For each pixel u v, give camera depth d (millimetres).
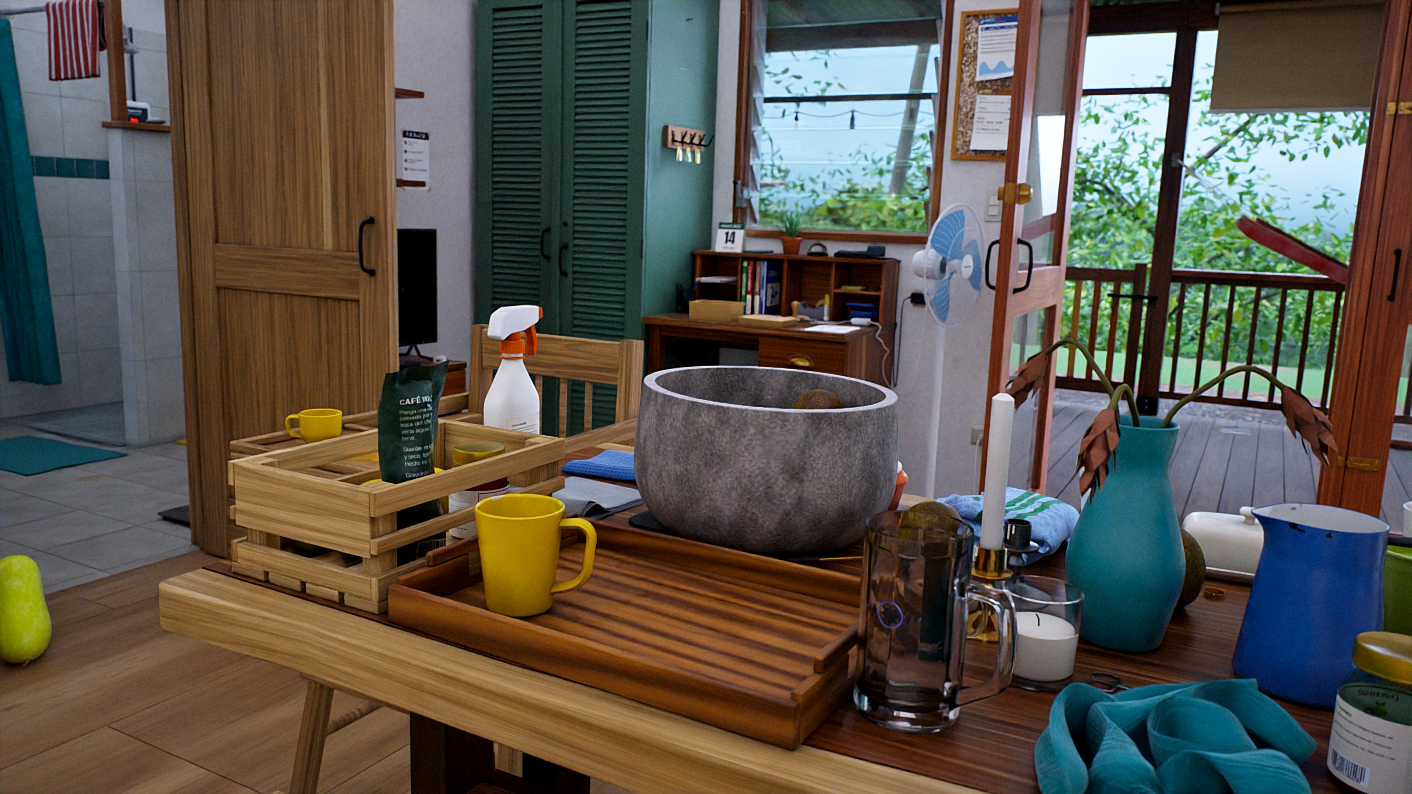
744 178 4270
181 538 3508
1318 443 941
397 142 3884
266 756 2154
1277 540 877
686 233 4144
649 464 1192
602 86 3877
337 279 2895
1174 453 5358
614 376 1951
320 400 3007
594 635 940
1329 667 850
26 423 5139
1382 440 3280
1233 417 6448
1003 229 2887
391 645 923
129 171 4543
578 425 4137
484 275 4261
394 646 921
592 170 3951
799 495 1119
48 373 5118
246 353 3138
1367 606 847
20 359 5168
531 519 946
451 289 4229
